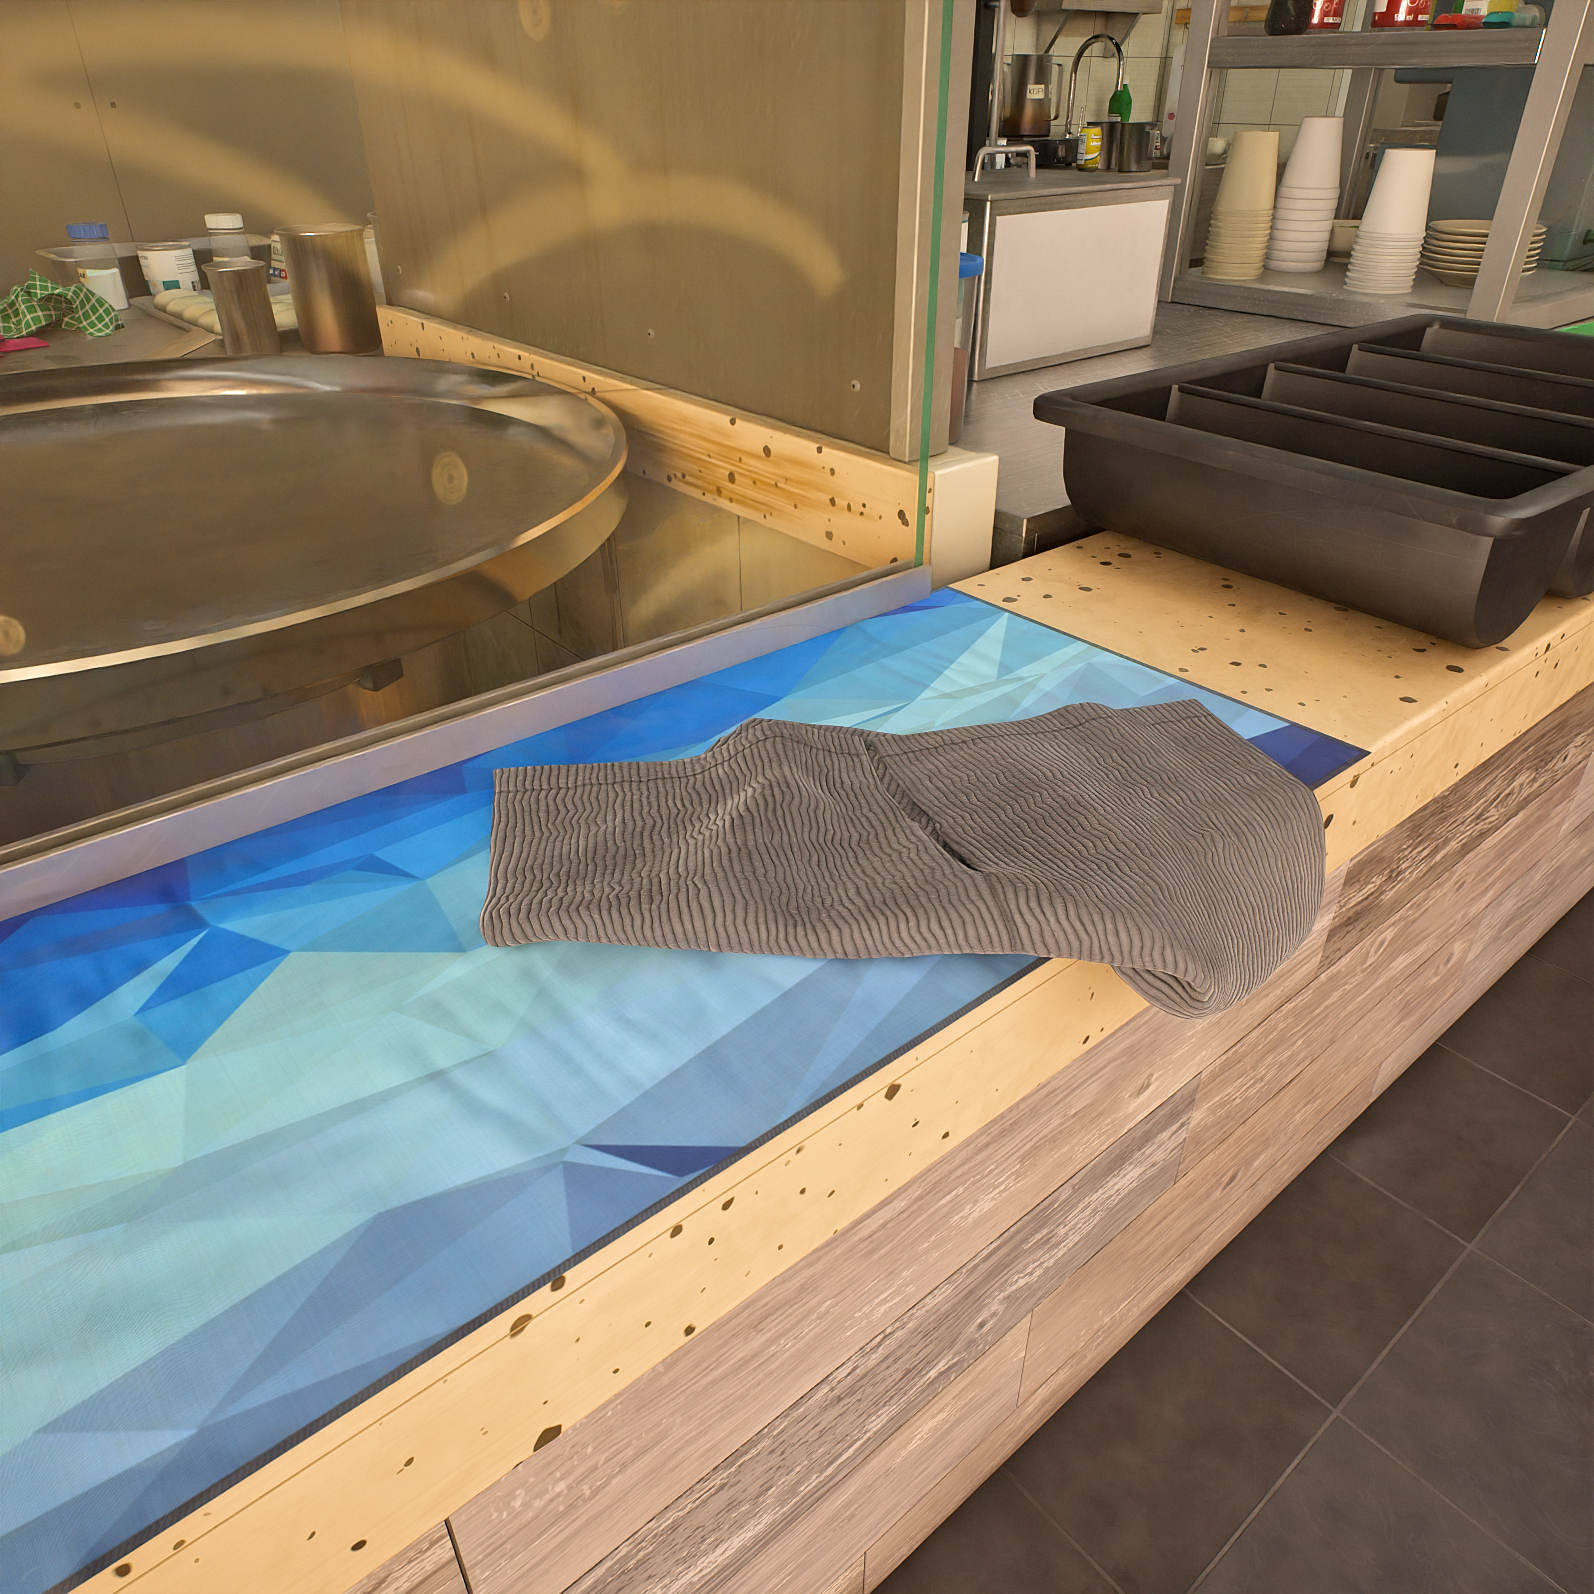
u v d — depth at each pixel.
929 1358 0.882
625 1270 0.340
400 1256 0.323
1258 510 0.693
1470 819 1.251
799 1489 0.825
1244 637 0.682
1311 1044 1.207
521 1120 0.365
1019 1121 0.813
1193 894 0.452
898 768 0.540
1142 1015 0.879
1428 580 0.628
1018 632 0.687
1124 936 0.416
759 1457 0.763
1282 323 1.449
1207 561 0.766
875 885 0.447
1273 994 1.060
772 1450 0.771
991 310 1.141
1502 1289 1.265
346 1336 0.302
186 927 0.449
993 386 1.155
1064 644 0.672
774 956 0.433
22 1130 0.362
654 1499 0.694
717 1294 0.379
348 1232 0.330
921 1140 0.428
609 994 0.415
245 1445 0.278
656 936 0.424
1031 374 1.202
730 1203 0.362
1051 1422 1.141
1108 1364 1.192
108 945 0.440
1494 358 0.997
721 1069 0.384
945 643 0.674
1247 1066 1.097
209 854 0.491
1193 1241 1.221
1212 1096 1.066
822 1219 0.404
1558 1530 1.055
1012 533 0.822
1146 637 0.682
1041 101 3.549
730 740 0.569
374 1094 0.375
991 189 1.119
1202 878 0.466
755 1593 0.850
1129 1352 1.203
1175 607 0.721
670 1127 0.362
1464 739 0.658
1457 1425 1.137
